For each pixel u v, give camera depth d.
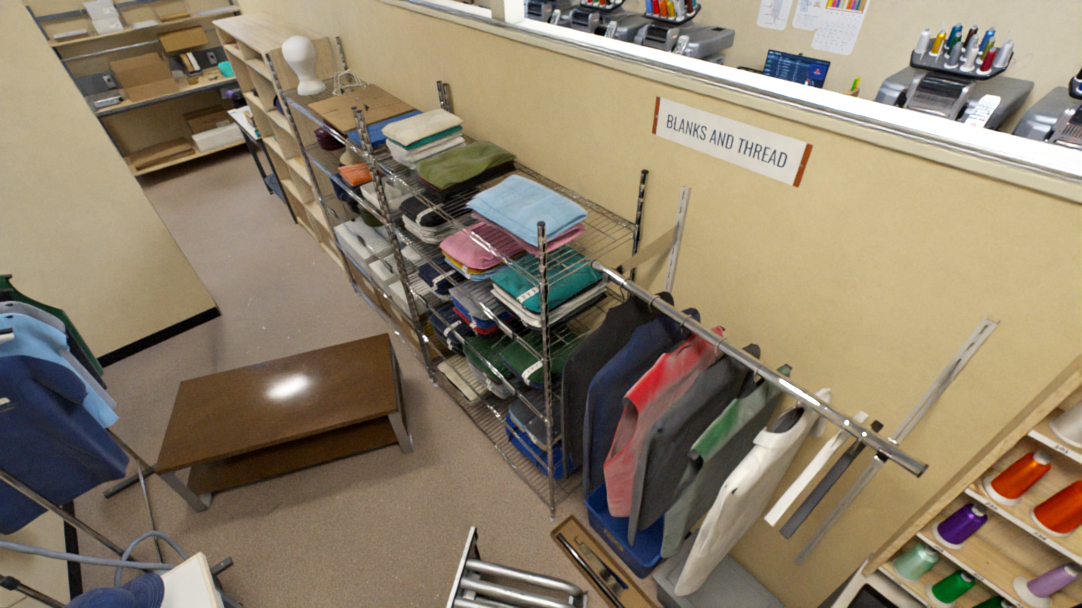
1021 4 3.240
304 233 4.806
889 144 1.009
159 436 3.148
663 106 1.412
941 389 1.150
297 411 2.676
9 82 2.627
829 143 1.112
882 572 1.521
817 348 1.381
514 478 2.793
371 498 2.755
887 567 1.412
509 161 2.039
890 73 3.954
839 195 1.146
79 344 2.176
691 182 1.459
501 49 1.866
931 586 1.361
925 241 1.051
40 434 1.788
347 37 2.940
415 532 2.601
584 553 2.456
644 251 1.504
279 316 3.930
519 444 2.652
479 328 2.309
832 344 1.338
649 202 1.629
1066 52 3.183
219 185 5.661
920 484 1.324
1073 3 3.070
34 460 1.819
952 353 1.111
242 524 2.689
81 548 2.644
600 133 1.660
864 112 1.086
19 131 2.742
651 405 1.341
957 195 0.971
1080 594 1.115
